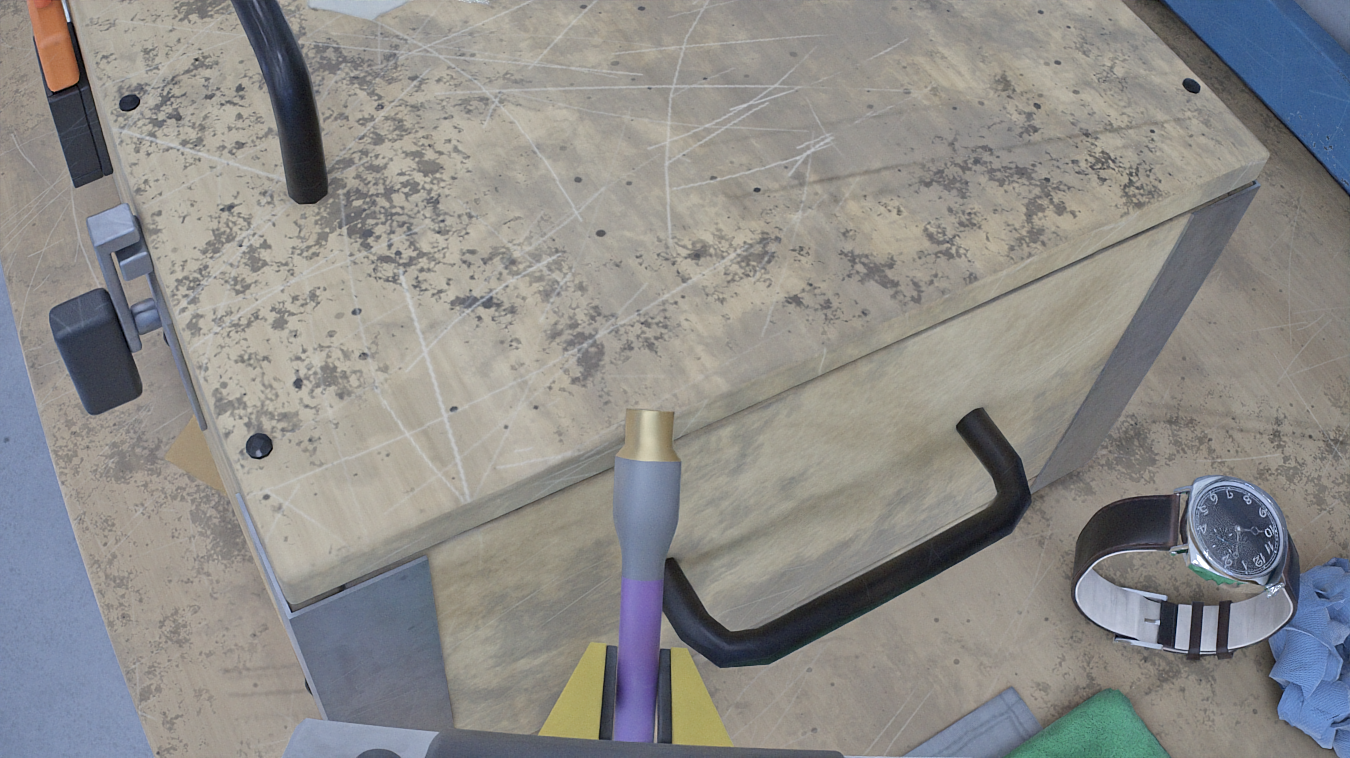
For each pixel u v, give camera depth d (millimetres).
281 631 422
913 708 435
